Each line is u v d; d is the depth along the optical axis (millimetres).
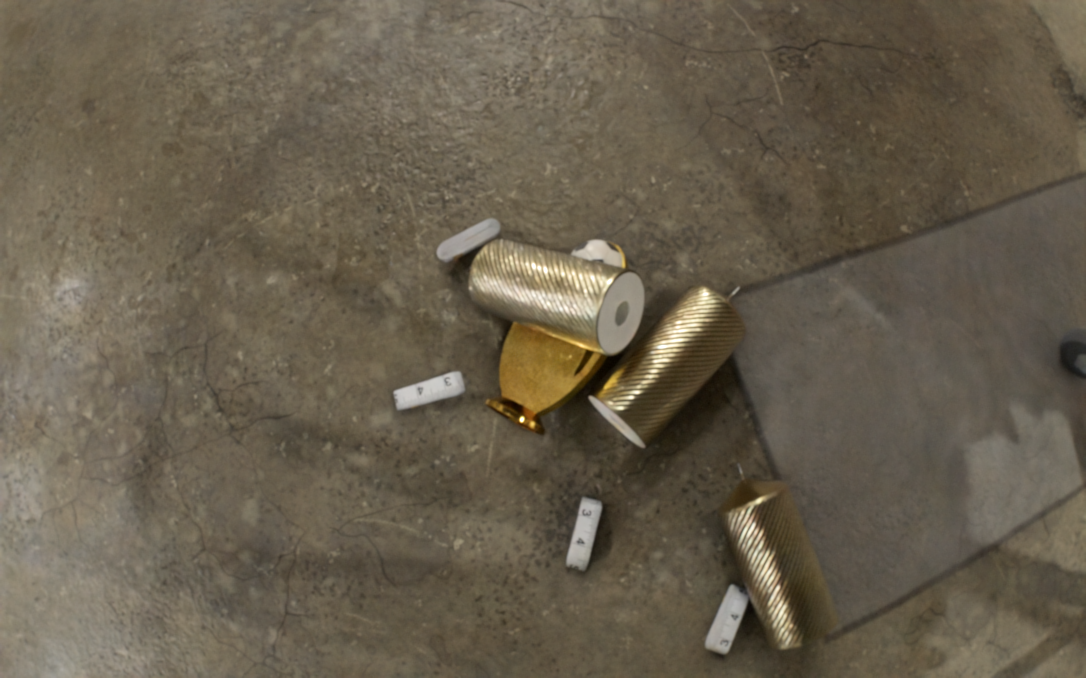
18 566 517
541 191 578
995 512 526
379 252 569
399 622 516
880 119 594
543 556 525
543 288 465
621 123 590
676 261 567
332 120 593
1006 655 501
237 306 562
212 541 526
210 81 604
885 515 528
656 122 590
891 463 536
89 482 534
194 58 610
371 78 600
